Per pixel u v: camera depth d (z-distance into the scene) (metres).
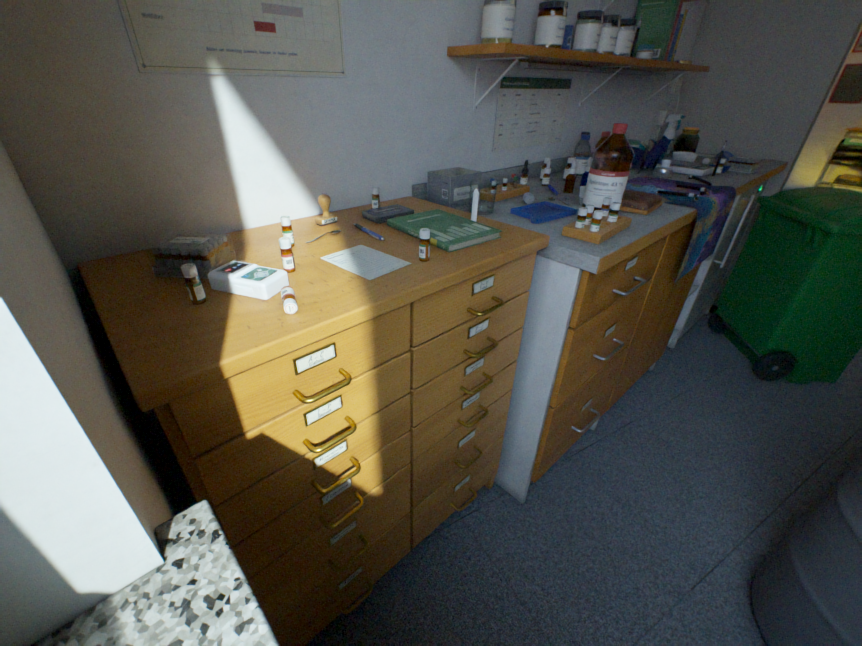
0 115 0.601
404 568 1.154
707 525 1.278
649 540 1.234
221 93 0.779
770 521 1.293
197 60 0.731
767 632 0.978
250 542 0.651
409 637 1.010
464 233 0.851
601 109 1.753
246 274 0.627
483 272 0.775
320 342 0.582
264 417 0.568
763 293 1.870
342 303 0.607
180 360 0.478
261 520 0.648
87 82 0.649
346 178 1.039
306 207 0.996
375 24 0.930
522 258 0.875
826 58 1.801
